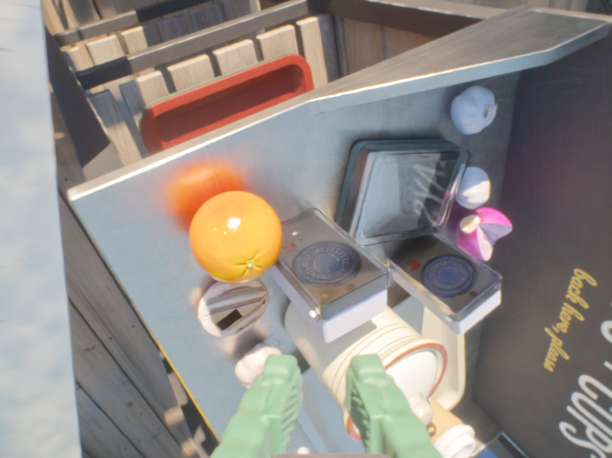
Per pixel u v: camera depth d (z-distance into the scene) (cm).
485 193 52.5
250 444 16.6
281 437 18.1
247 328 47.2
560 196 54.5
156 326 42.9
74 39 91.9
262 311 47.1
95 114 48.2
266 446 17.4
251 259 35.1
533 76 50.5
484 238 57.6
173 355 46.0
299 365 58.5
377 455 11.0
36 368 42.8
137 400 177.6
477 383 93.1
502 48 40.6
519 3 177.4
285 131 39.5
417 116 47.0
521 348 74.8
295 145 40.8
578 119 48.1
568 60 46.2
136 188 35.0
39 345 41.8
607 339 58.0
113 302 149.3
